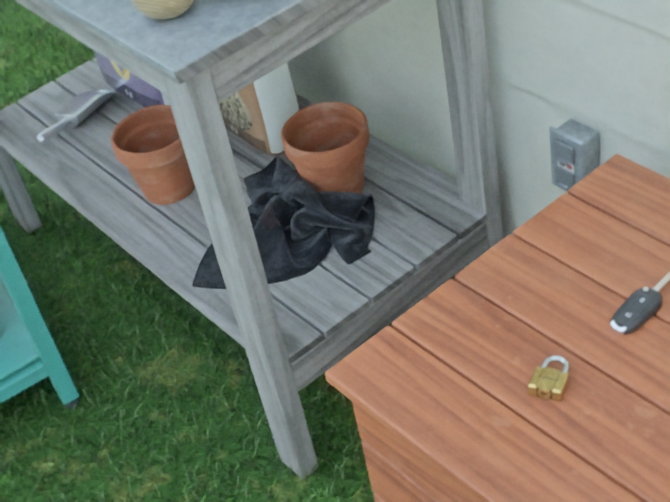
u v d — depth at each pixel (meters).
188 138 1.532
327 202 2.002
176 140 2.053
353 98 2.289
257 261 1.664
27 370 2.097
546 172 1.912
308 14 1.520
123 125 2.134
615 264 1.473
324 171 1.989
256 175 2.154
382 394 1.376
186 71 1.405
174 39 1.451
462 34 1.756
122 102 2.447
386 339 1.443
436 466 1.355
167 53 1.428
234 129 2.259
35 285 2.469
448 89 1.866
